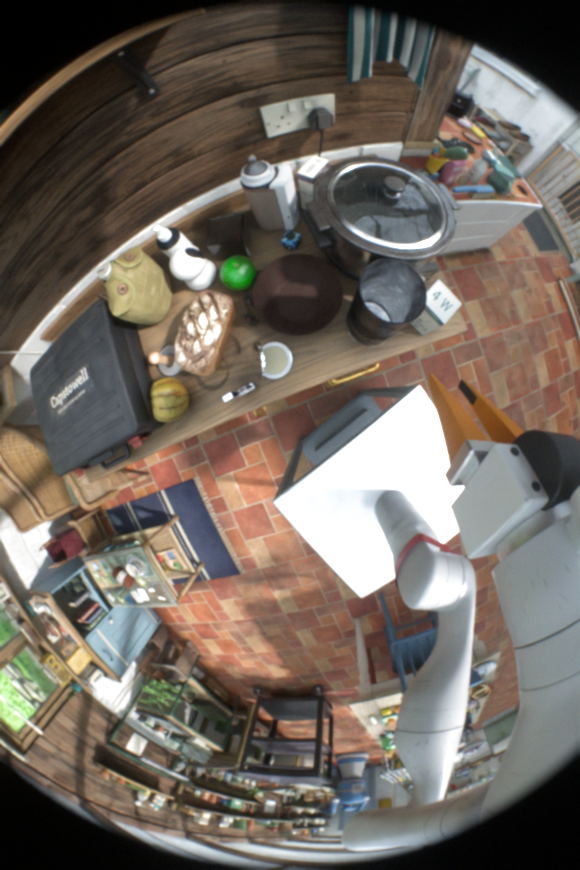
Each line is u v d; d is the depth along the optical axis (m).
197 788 0.754
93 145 0.159
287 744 1.210
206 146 0.287
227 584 1.697
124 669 1.208
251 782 1.230
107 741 0.717
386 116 0.255
